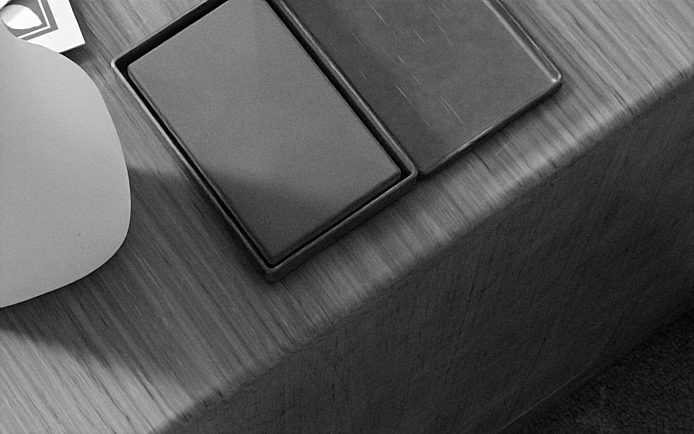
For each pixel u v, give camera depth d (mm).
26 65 667
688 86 836
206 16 836
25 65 665
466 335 1059
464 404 1247
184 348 799
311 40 826
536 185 817
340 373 944
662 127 925
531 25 837
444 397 1180
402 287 822
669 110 904
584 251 1065
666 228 1162
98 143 714
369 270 804
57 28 844
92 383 797
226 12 835
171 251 814
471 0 840
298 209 801
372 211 804
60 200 720
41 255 760
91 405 793
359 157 807
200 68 827
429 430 1248
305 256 799
